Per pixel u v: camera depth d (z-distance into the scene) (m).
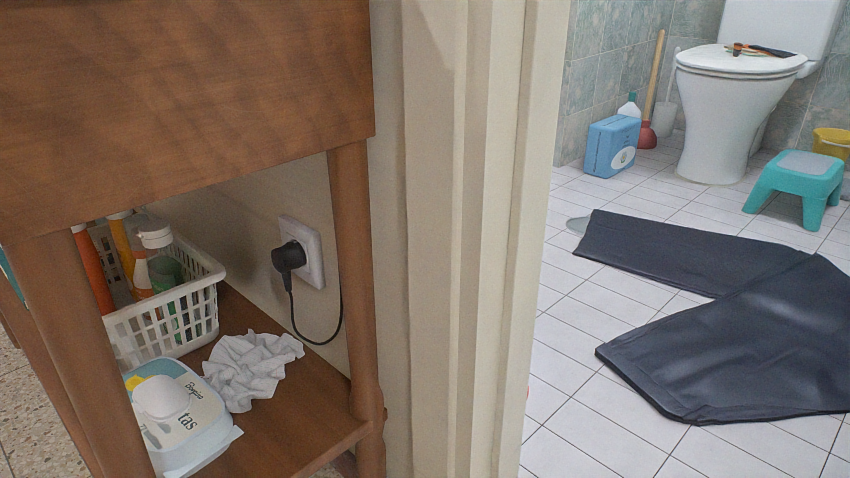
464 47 0.429
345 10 0.451
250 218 0.847
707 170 1.980
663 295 1.386
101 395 0.414
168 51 0.364
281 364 0.754
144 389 0.646
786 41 2.024
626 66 2.288
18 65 0.310
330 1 0.439
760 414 1.025
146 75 0.360
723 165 1.958
